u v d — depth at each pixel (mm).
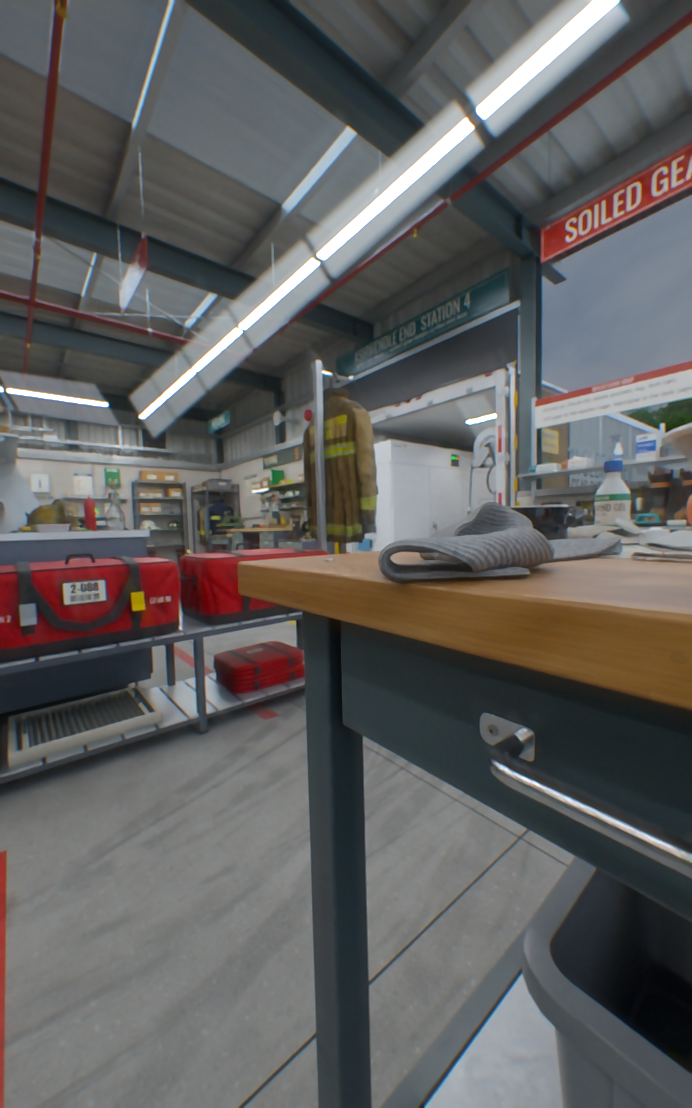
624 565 282
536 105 2985
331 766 367
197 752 1671
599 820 163
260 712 2020
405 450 5868
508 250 4232
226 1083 670
